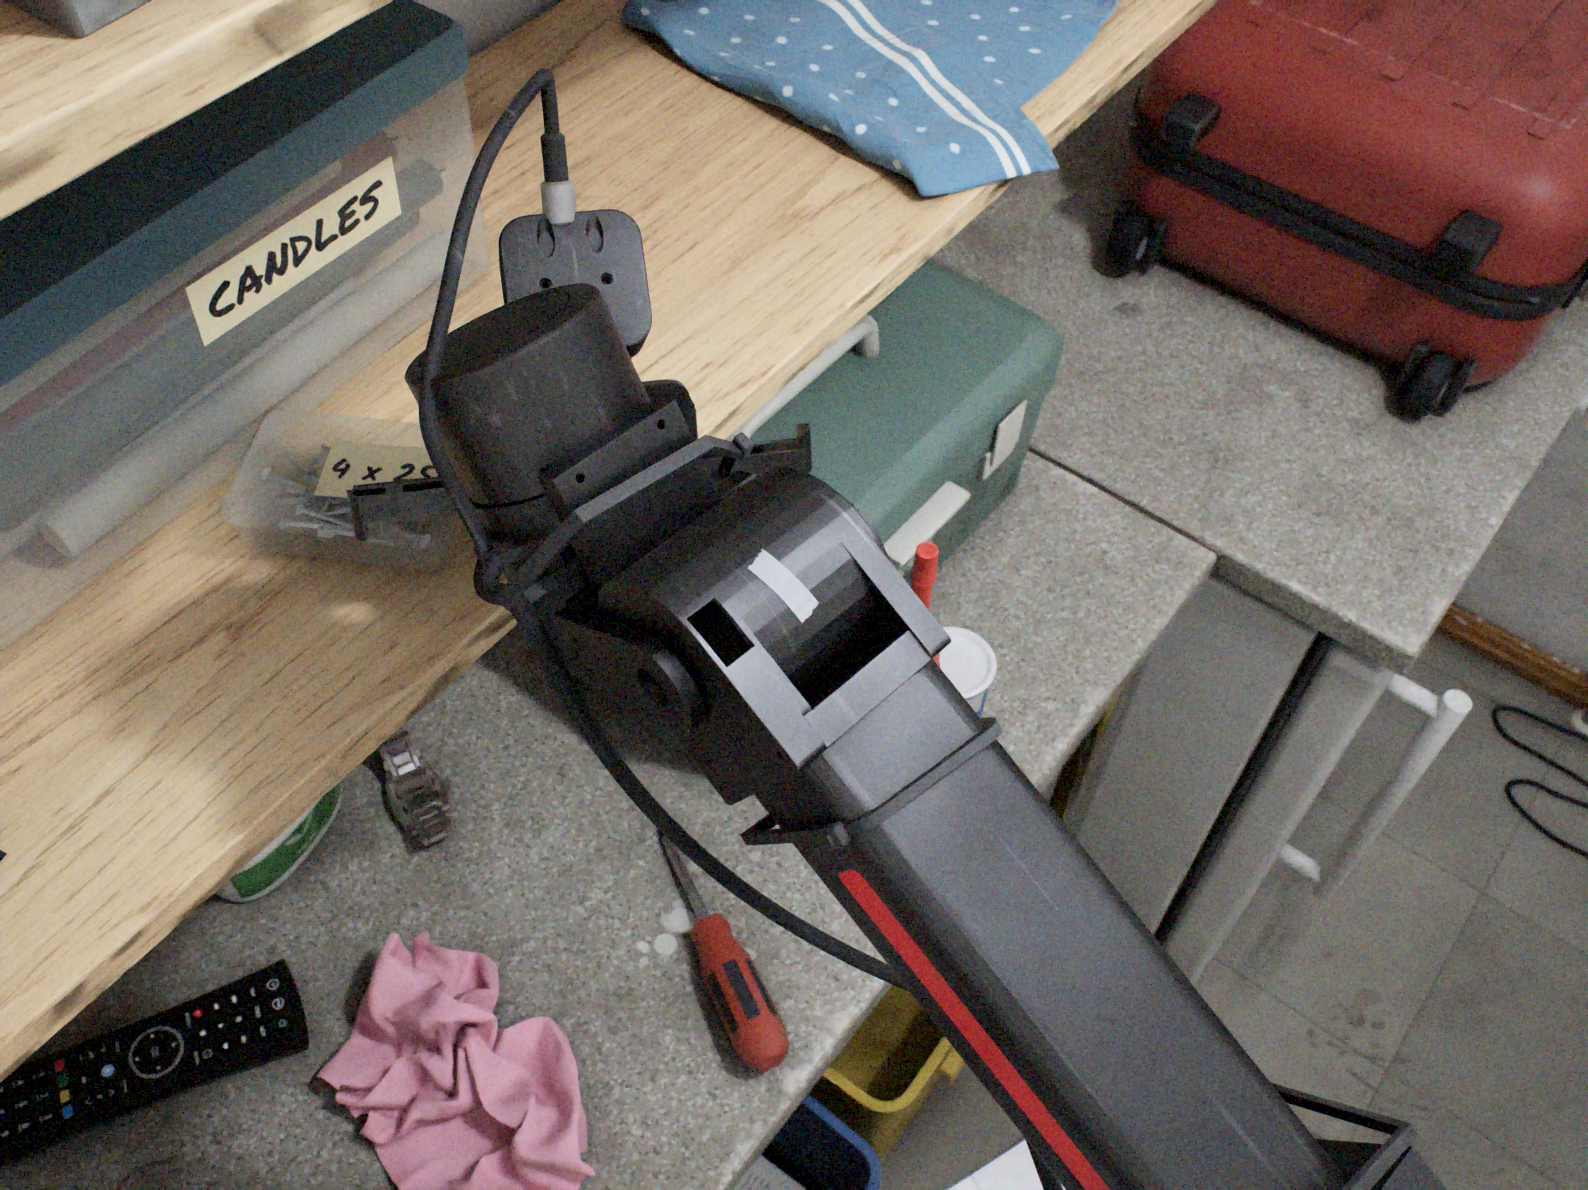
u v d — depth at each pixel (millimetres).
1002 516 1161
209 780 549
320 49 606
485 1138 857
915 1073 1786
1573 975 1888
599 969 924
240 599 600
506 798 997
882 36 854
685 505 431
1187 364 1271
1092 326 1298
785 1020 907
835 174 780
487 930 938
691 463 430
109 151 346
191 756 555
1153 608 1108
